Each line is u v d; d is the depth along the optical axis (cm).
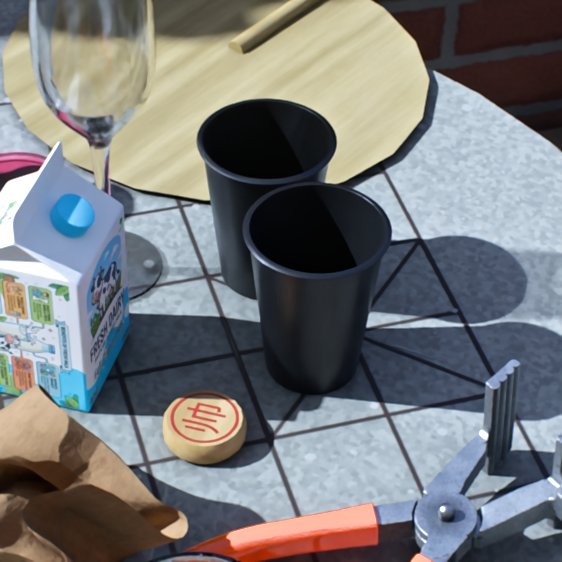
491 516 74.1
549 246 91.8
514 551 76.1
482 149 98.1
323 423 81.7
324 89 101.4
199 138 84.0
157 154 96.5
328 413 82.2
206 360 84.7
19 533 73.5
